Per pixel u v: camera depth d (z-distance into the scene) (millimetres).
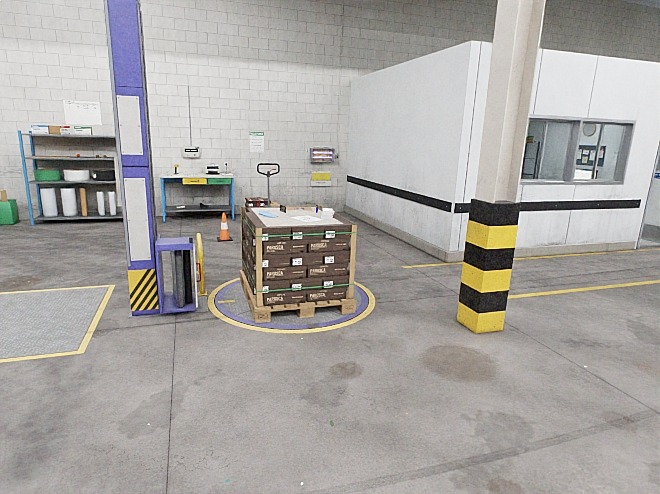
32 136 7737
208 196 8959
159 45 8004
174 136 8470
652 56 11706
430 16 9486
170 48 8072
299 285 3983
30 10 7283
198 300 4393
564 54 5852
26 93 7552
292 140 9215
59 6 7393
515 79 3482
